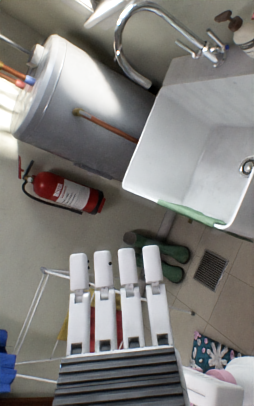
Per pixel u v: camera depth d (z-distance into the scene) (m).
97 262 0.262
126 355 0.205
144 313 2.318
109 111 1.358
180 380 0.184
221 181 1.311
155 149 1.346
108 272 0.259
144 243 2.103
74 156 1.467
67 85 1.253
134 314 0.239
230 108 1.204
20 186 1.804
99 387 0.186
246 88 1.005
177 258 2.140
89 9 1.203
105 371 0.197
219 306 1.827
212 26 1.013
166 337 0.232
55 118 1.285
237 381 0.354
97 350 0.224
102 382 0.191
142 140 1.311
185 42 1.174
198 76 1.113
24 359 2.078
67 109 1.280
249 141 1.254
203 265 2.006
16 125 1.368
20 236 1.873
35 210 1.877
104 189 2.052
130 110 1.410
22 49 1.352
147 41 1.283
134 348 0.213
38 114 1.257
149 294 0.249
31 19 1.529
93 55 1.670
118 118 1.384
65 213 1.968
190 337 1.927
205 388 0.309
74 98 1.276
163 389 0.181
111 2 1.078
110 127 1.328
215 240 1.990
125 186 1.308
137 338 0.230
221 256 1.918
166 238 2.364
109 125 1.326
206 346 1.790
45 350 2.135
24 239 1.888
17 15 1.548
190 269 2.086
